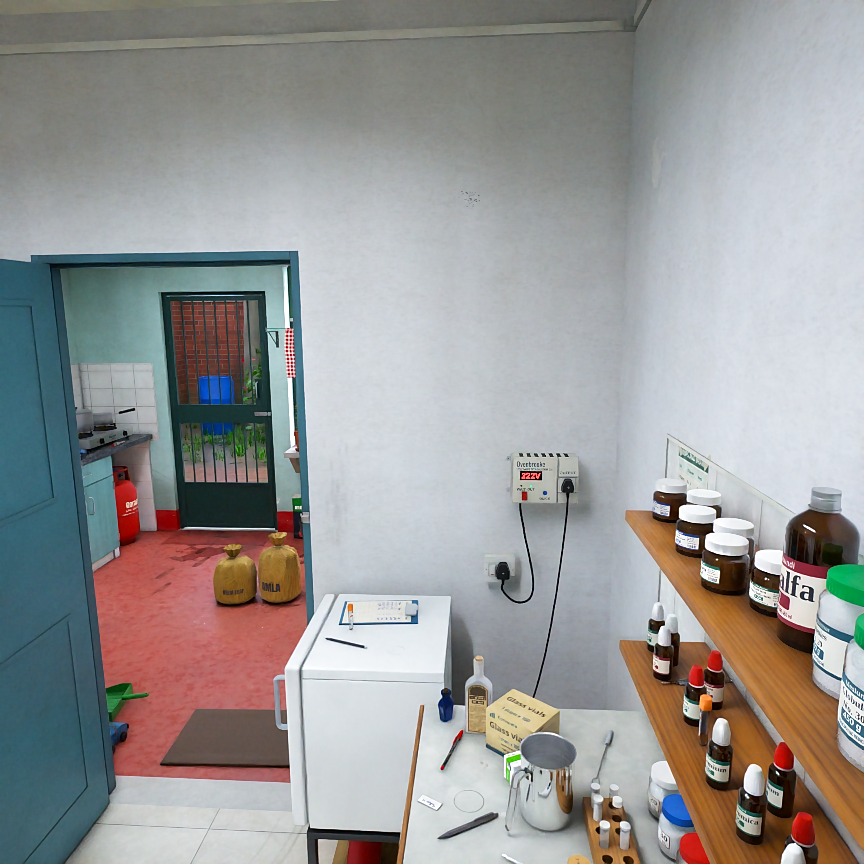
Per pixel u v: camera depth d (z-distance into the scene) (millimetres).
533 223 2000
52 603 2136
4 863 1923
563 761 1312
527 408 2104
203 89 1997
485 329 2068
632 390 1900
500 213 2002
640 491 1802
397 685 1707
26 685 2014
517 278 2033
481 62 1929
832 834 806
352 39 1930
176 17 1965
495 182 1986
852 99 787
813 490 712
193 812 2438
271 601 4179
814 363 873
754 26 1068
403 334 2089
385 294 2070
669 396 1533
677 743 979
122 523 5234
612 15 1882
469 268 2038
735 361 1141
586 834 1237
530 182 1979
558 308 2040
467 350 2084
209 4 1943
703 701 955
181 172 2046
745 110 1102
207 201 2057
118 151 2048
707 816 836
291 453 5235
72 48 1990
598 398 2082
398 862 1178
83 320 5385
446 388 2110
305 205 2038
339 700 1727
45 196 2089
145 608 4150
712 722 1028
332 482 2195
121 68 2003
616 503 2112
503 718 1438
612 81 1913
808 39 893
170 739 2860
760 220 1042
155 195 2065
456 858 1185
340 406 2146
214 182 2045
